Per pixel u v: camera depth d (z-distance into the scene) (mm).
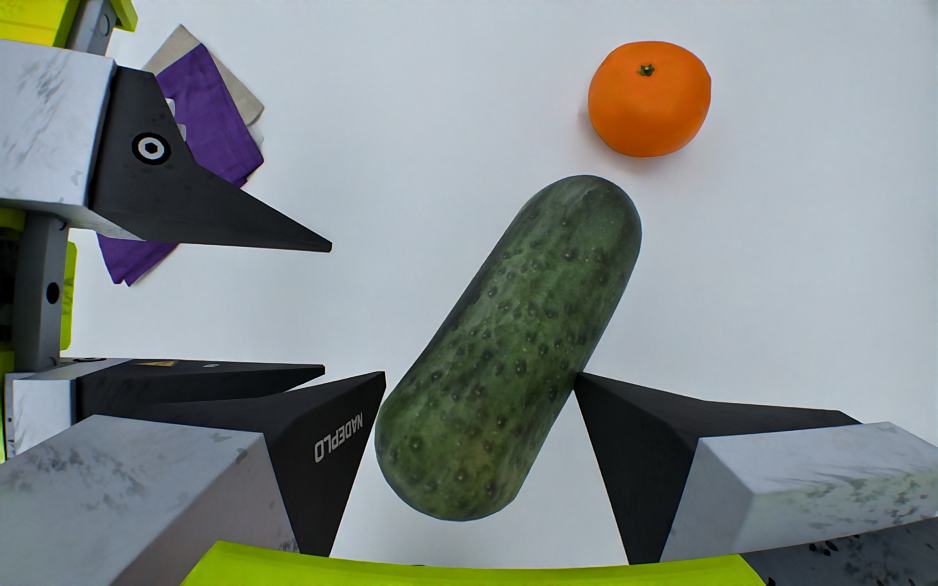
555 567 182
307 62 228
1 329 57
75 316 255
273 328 218
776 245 172
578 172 193
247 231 82
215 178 75
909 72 159
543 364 92
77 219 64
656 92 143
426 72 212
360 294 209
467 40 209
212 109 229
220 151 223
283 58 232
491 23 207
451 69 209
